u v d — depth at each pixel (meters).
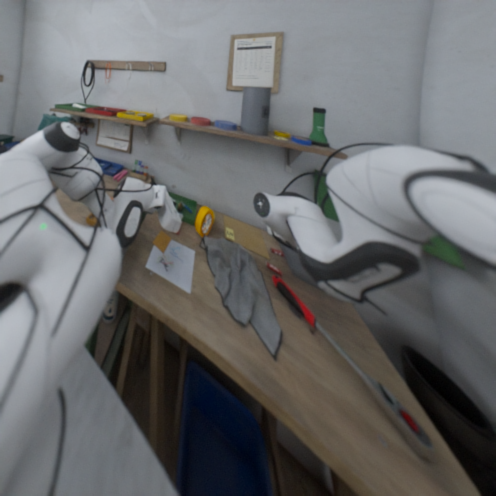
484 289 0.564
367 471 0.379
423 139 0.663
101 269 0.271
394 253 0.298
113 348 0.830
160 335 0.559
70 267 0.256
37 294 0.235
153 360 0.535
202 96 0.947
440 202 0.202
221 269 0.590
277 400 0.413
